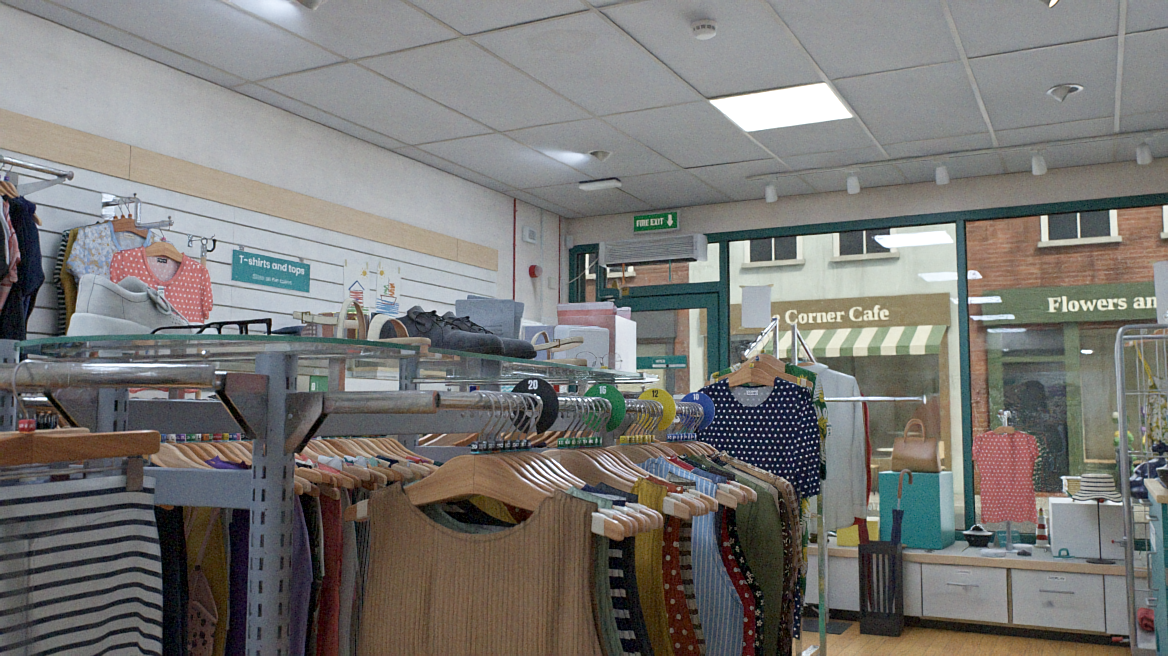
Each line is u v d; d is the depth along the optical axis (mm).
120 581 1240
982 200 6304
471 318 2518
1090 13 3801
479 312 2522
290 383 1338
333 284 5267
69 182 3926
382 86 4651
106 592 1224
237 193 4682
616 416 1746
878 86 4650
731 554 1826
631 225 7443
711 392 3849
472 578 1331
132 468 1261
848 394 4362
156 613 1278
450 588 1344
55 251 3861
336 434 1447
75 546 1193
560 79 4544
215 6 3762
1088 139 5445
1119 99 4798
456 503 1513
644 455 1827
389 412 1268
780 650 2035
